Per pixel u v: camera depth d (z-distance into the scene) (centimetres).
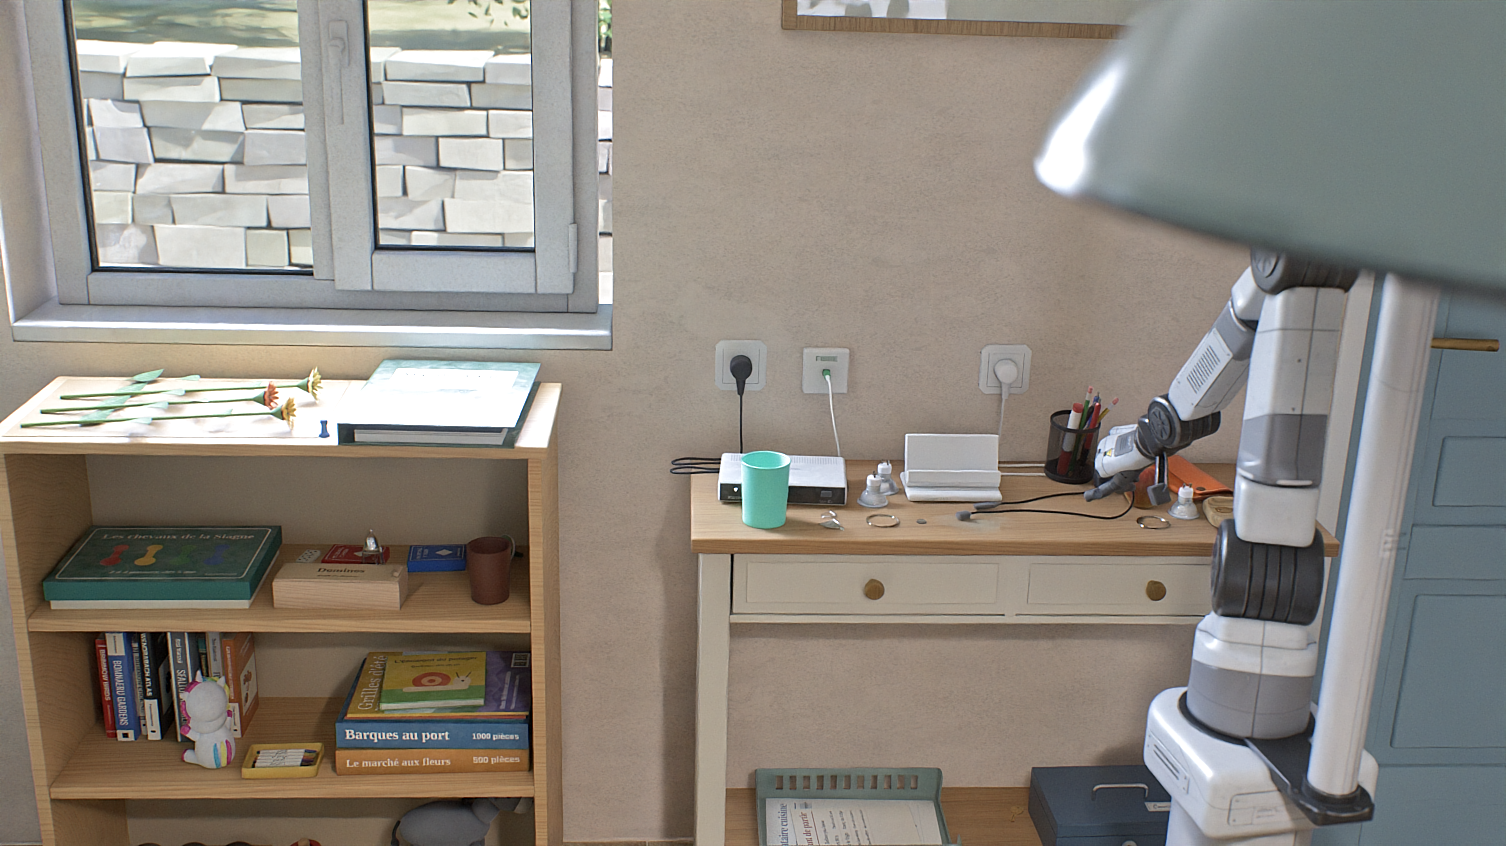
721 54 246.5
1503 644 289.5
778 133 251.0
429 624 240.4
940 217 256.9
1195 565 243.4
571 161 259.8
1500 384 272.4
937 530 240.0
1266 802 183.8
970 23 245.4
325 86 253.3
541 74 254.8
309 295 266.2
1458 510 281.2
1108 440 229.1
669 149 250.7
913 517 244.6
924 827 274.4
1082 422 256.2
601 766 285.2
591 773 285.5
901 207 256.0
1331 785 174.9
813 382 262.2
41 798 245.2
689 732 284.1
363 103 255.0
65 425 232.1
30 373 255.7
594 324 263.9
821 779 288.9
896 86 249.8
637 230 254.5
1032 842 272.1
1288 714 188.2
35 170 261.9
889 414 267.2
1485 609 286.9
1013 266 260.3
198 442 227.7
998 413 268.4
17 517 232.2
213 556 248.2
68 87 254.4
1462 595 286.3
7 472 228.6
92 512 261.6
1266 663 185.8
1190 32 53.2
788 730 285.2
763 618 242.0
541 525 236.0
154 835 281.4
